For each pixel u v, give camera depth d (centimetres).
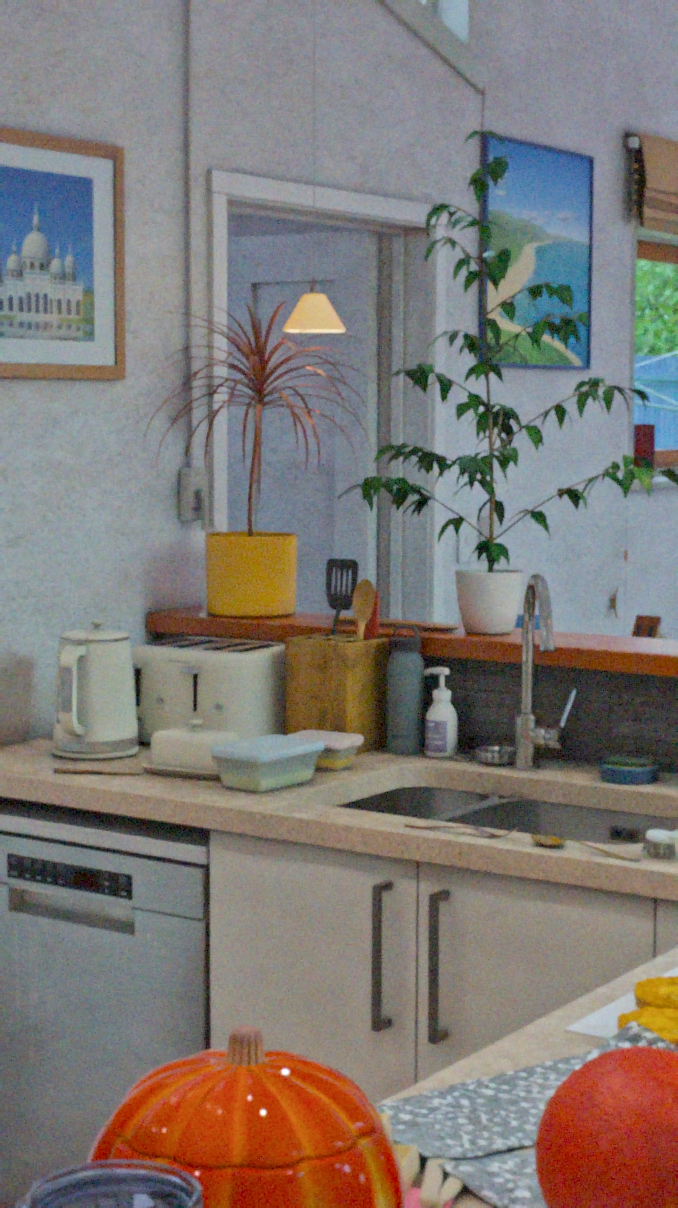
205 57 418.6
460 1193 165.4
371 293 503.3
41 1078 353.4
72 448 391.5
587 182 559.9
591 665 355.5
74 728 359.5
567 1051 201.7
